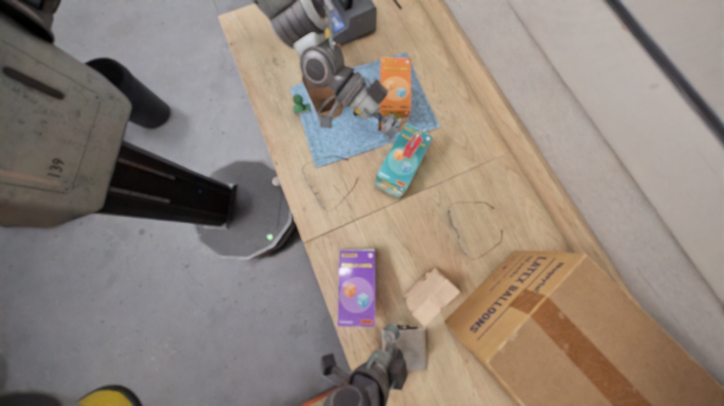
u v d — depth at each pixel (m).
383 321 0.566
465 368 0.545
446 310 0.572
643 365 0.369
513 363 0.370
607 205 0.493
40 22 0.374
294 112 0.667
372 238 0.608
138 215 0.767
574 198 0.558
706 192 0.338
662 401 0.359
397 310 0.571
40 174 0.382
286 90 0.701
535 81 0.531
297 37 0.393
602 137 0.451
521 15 0.482
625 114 0.388
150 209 0.789
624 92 0.378
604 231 0.522
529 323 0.382
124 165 0.698
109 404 1.195
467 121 0.680
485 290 0.540
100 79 0.468
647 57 0.339
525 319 0.384
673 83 0.325
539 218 0.620
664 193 0.383
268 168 1.302
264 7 0.360
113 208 0.680
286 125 0.677
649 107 0.358
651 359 0.371
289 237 1.373
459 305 0.574
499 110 0.637
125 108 0.511
